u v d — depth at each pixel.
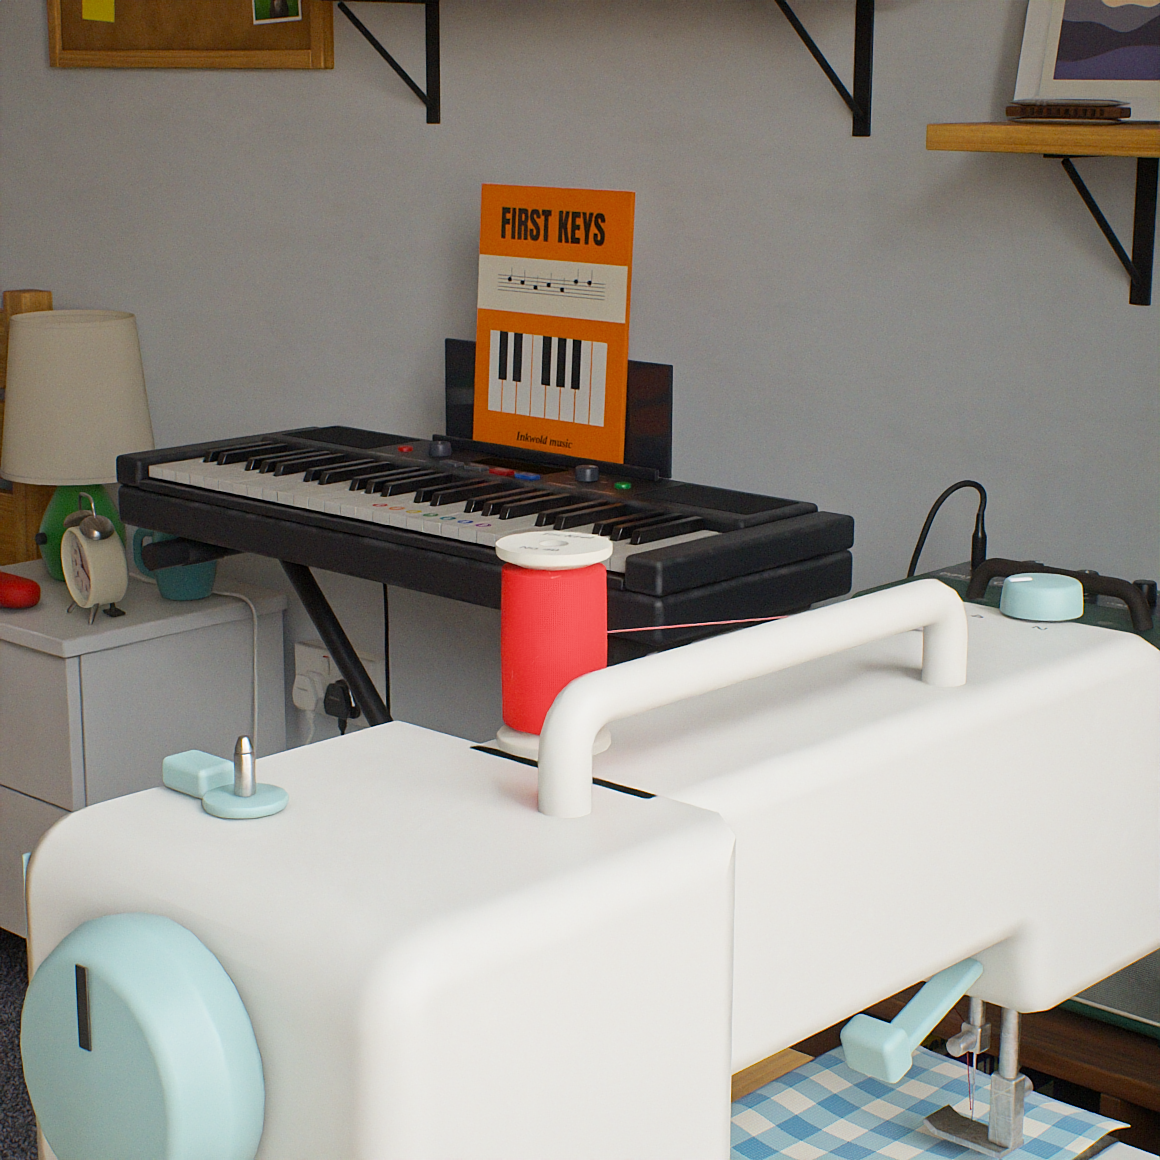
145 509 2.404
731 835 0.571
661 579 1.922
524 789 0.596
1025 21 2.066
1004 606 0.781
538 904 0.522
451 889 0.524
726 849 0.567
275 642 2.908
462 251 2.608
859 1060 0.715
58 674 2.692
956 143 1.903
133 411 2.900
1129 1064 1.797
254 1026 0.517
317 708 2.854
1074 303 2.078
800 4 2.232
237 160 2.856
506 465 2.331
